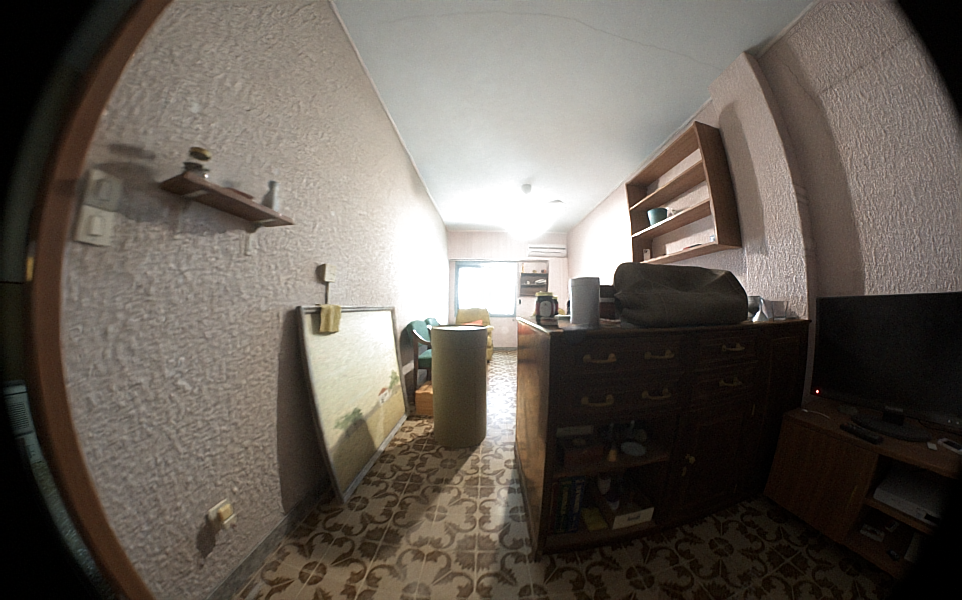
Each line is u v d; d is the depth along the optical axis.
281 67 0.607
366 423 1.295
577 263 4.429
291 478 0.751
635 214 2.231
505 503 0.990
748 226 1.068
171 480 0.295
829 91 0.452
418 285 2.879
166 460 0.300
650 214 1.935
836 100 0.437
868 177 0.405
